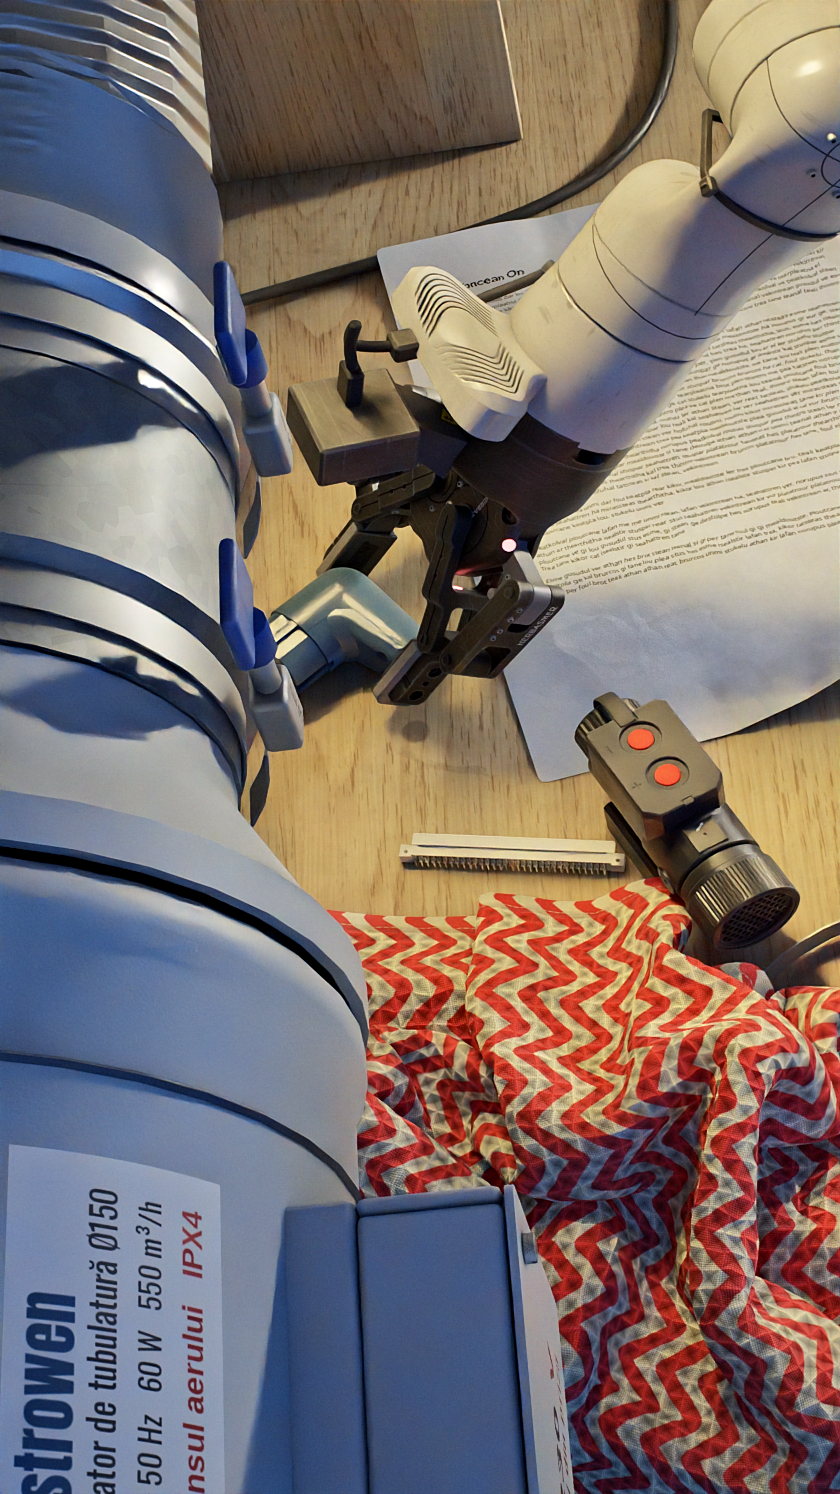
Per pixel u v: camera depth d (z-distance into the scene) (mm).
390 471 1083
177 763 602
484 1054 1033
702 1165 980
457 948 1104
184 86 752
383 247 1353
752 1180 978
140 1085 522
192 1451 486
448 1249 527
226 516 687
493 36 1318
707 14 1020
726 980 1029
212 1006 545
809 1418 952
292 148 1377
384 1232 531
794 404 1254
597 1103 1008
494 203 1359
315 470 1074
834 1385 959
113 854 543
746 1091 982
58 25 716
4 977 521
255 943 560
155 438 659
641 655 1187
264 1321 516
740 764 1148
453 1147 1061
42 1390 476
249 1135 537
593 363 1061
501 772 1165
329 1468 506
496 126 1370
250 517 739
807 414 1249
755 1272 976
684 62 1394
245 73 1331
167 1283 501
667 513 1229
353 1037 592
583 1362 986
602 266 1047
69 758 567
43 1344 481
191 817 572
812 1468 956
